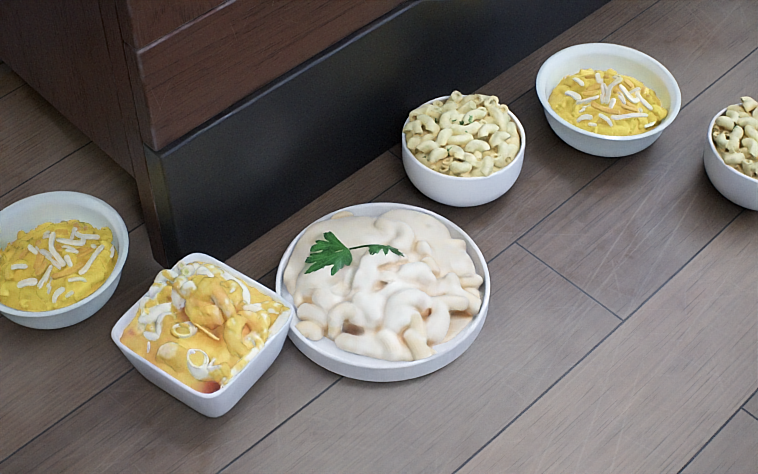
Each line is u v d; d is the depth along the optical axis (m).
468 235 1.047
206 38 0.856
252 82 0.924
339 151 1.057
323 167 1.053
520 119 1.148
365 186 1.087
